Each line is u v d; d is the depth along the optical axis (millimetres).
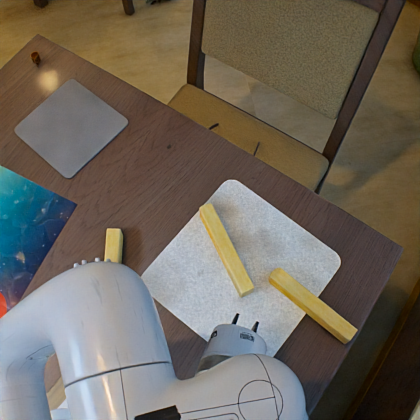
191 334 757
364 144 1762
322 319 735
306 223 830
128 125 906
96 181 861
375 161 1734
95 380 309
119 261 782
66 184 859
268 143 1227
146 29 1980
